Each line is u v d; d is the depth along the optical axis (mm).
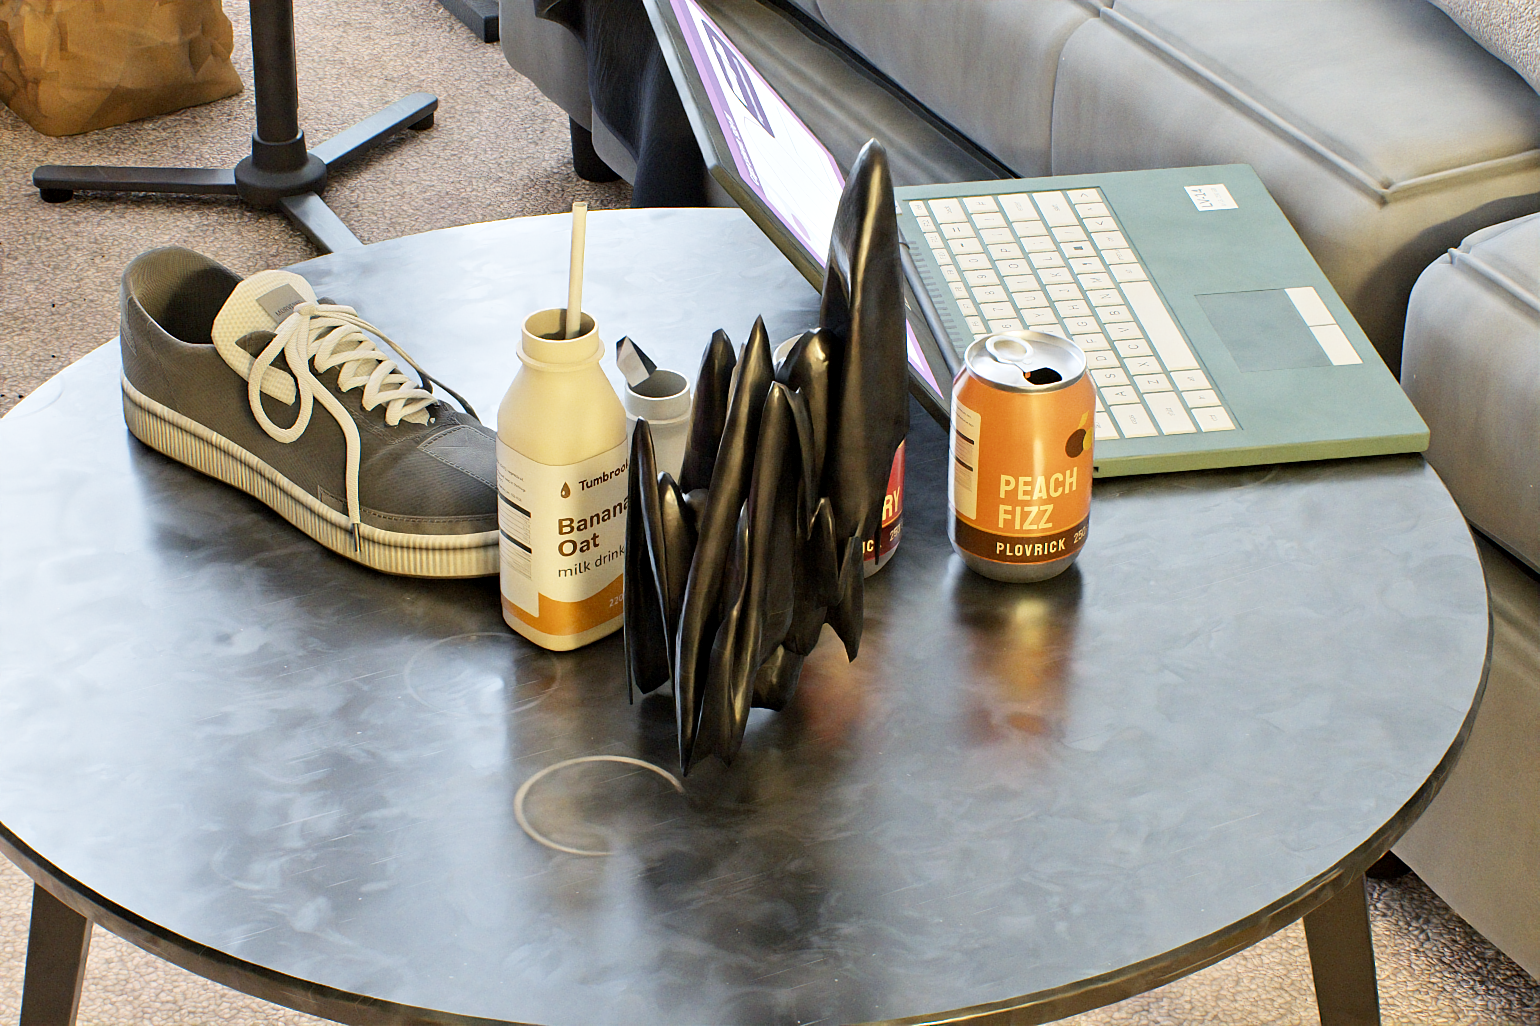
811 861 1555
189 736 1630
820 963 1496
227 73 3167
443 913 1522
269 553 1761
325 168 2990
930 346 1891
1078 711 1653
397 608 1721
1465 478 1983
